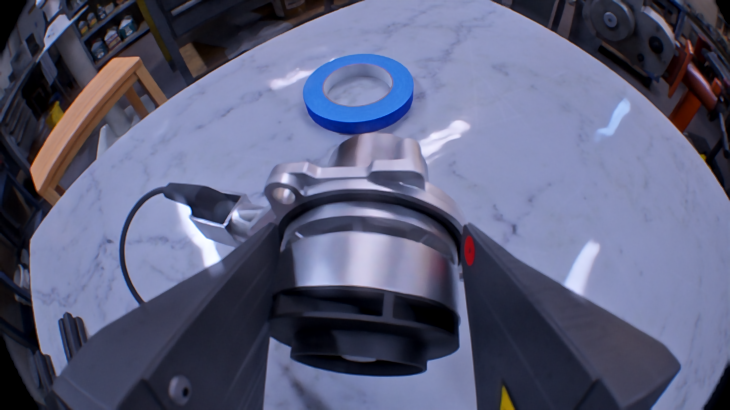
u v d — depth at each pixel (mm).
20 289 527
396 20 435
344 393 184
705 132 1219
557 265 220
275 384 188
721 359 95
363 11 461
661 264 201
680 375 129
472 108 317
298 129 316
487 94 329
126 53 2236
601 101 323
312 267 83
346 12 463
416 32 411
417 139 297
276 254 96
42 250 253
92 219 275
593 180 259
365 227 102
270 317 82
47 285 223
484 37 401
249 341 70
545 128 298
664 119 306
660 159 267
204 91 376
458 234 105
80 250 252
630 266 208
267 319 84
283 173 94
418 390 182
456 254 106
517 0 1122
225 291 60
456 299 90
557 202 250
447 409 172
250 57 409
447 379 184
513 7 1170
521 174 269
